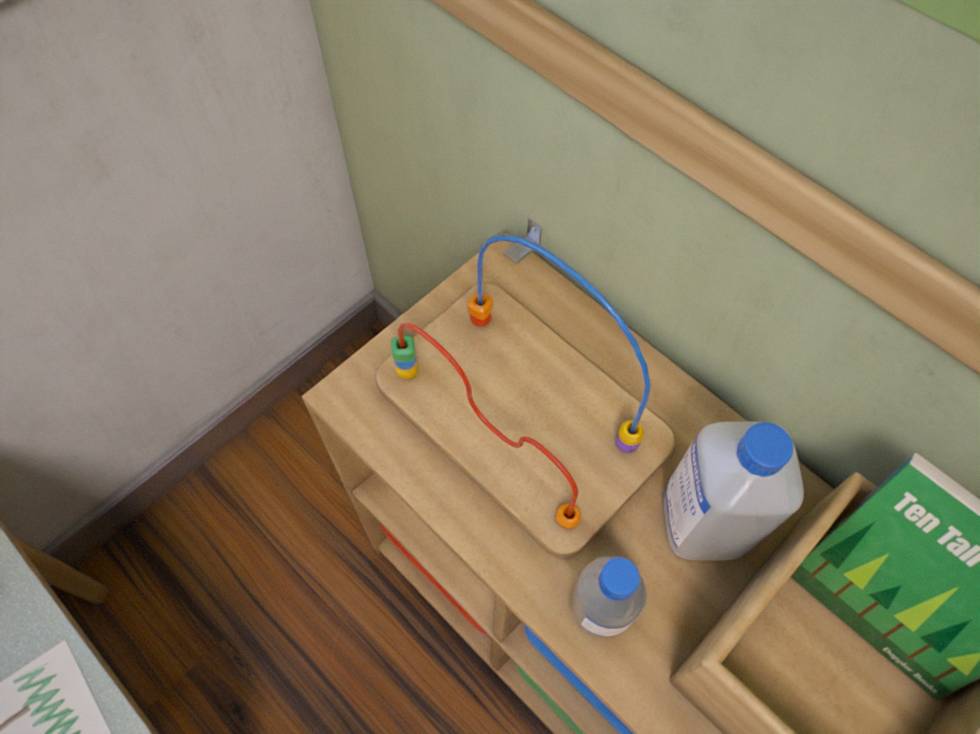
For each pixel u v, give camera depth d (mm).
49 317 1026
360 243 1451
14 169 859
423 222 1199
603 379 870
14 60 785
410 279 1403
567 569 788
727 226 711
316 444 1538
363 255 1484
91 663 856
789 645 744
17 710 832
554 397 859
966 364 594
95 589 1353
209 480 1502
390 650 1357
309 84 1100
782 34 545
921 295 583
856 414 750
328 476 1507
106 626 1373
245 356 1412
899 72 502
